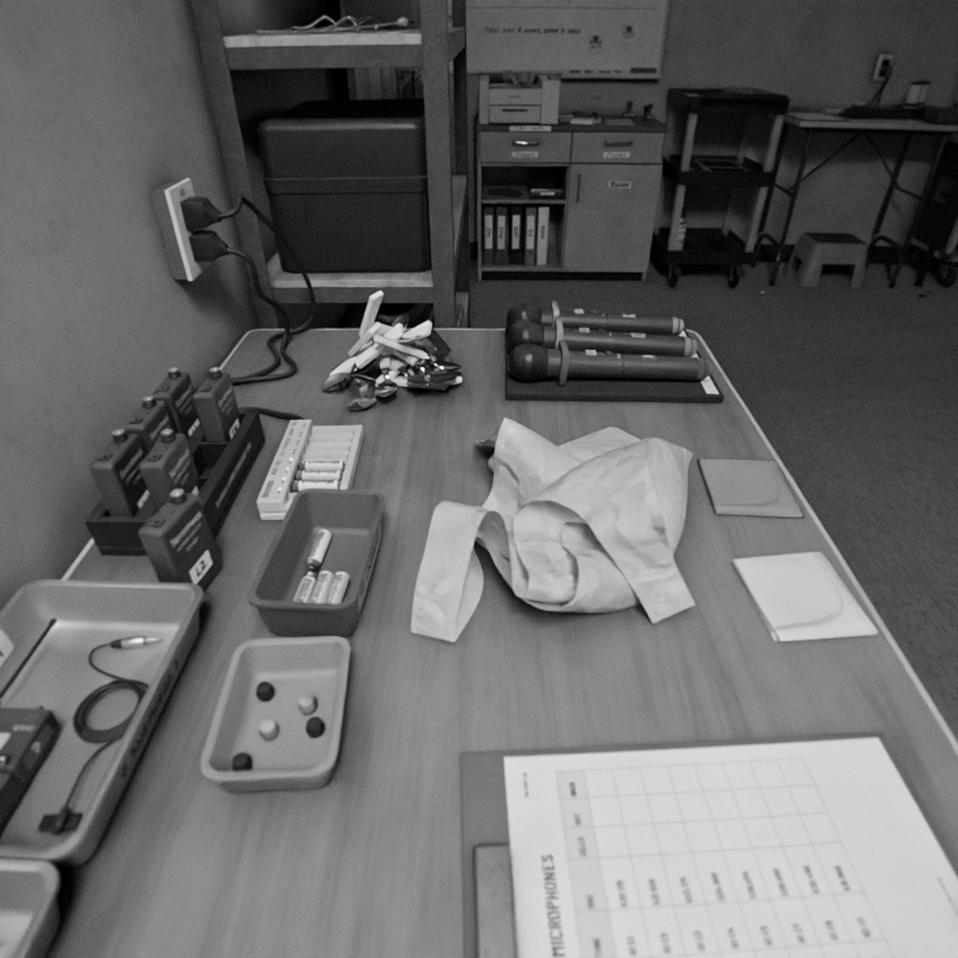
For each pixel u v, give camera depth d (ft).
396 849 1.333
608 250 10.764
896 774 1.440
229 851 1.327
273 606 1.678
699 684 1.663
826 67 10.221
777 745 1.505
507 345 3.266
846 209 11.549
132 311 2.414
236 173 3.180
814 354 8.827
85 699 1.588
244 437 2.374
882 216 11.257
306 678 1.671
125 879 1.279
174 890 1.264
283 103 4.158
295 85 4.409
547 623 1.834
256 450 2.502
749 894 1.244
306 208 3.379
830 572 1.970
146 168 2.493
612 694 1.641
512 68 10.290
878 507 6.083
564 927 1.202
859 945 1.167
